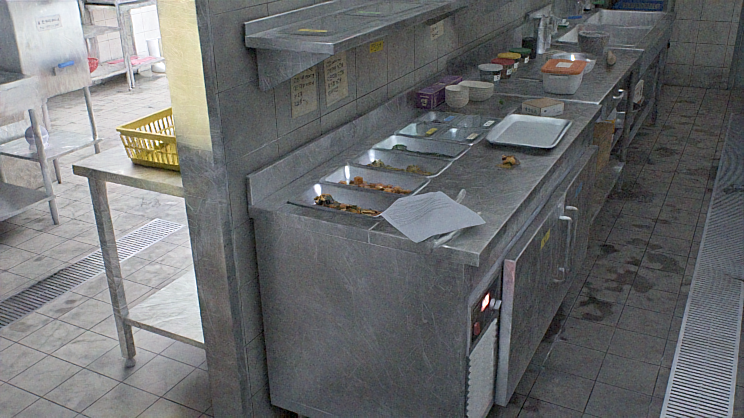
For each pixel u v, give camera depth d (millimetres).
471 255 1787
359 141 2604
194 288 2891
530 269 2284
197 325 2639
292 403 2320
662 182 4440
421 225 1902
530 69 3610
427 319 1930
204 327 2195
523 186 2172
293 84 2197
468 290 1882
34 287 3395
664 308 3103
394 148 2600
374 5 2419
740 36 6227
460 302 1858
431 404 2037
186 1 1762
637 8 5931
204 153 1923
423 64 3050
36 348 2929
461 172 2293
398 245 1882
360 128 2591
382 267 1937
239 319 2155
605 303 3152
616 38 4720
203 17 1786
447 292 1866
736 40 6253
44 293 3341
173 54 1845
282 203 2092
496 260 2077
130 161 2461
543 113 2797
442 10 2394
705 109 5889
